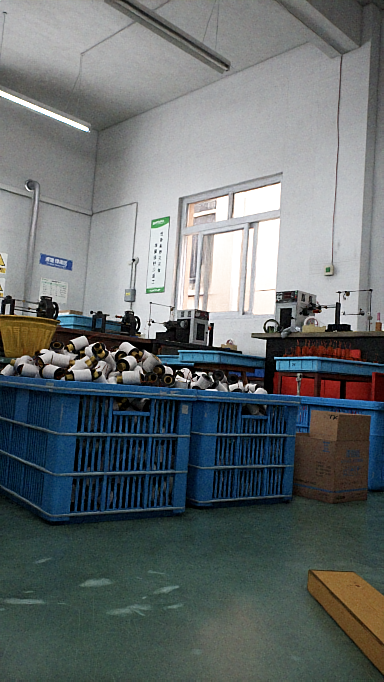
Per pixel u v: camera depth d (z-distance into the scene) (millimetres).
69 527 1443
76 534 1383
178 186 7043
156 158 7394
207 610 970
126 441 1567
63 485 1459
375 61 5250
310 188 5683
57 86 7165
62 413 1466
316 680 759
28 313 7382
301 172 5780
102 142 8281
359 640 863
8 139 7426
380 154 5193
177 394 1640
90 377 1514
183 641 846
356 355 3734
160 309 7032
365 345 3717
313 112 5756
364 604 940
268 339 4263
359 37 5258
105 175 8142
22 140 7559
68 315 5019
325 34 5115
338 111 5360
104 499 1520
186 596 1028
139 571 1145
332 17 4957
